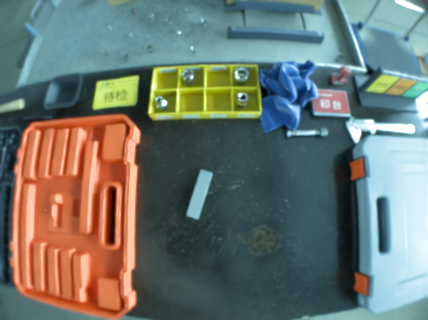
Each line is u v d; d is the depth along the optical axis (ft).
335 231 1.537
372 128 1.670
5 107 1.771
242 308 1.444
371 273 1.230
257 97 1.735
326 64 2.162
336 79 1.741
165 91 1.712
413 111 1.705
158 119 1.734
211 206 1.602
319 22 2.452
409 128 1.671
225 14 2.488
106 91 1.811
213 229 1.568
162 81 1.810
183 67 1.736
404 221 1.290
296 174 1.633
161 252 1.541
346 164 1.638
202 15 2.493
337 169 1.632
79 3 2.682
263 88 1.784
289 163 1.652
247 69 1.764
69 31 2.550
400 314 3.402
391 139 1.415
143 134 1.727
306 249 1.519
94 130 1.697
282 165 1.650
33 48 2.414
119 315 1.314
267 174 1.639
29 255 1.442
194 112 1.640
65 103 1.801
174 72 1.798
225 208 1.597
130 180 1.522
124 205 1.526
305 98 1.702
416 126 1.693
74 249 1.477
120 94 1.799
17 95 1.876
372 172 1.370
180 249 1.544
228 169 1.654
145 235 1.568
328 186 1.608
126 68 2.220
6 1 6.008
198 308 1.452
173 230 1.573
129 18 2.531
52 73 2.403
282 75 1.583
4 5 5.941
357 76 1.774
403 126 1.676
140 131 1.733
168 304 1.461
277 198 1.601
